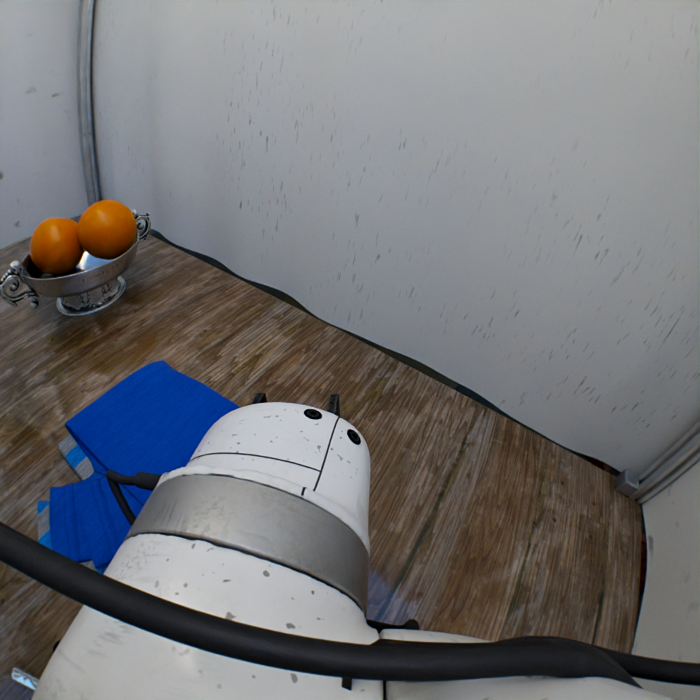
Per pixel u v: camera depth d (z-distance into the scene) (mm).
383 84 210
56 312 305
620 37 109
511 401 302
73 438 196
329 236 310
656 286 181
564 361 252
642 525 735
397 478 243
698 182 129
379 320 339
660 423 227
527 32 143
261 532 70
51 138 375
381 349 798
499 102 184
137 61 309
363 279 321
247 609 54
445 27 166
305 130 269
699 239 146
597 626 158
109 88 352
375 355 343
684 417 208
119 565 59
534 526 223
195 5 229
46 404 221
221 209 375
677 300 175
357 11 179
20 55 232
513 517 228
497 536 215
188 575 56
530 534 218
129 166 430
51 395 229
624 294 198
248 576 60
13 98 270
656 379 213
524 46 150
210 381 280
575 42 129
